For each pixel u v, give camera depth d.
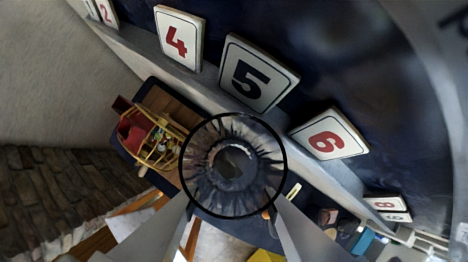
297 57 0.073
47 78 0.268
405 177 0.066
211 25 0.088
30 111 0.229
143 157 0.298
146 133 0.235
